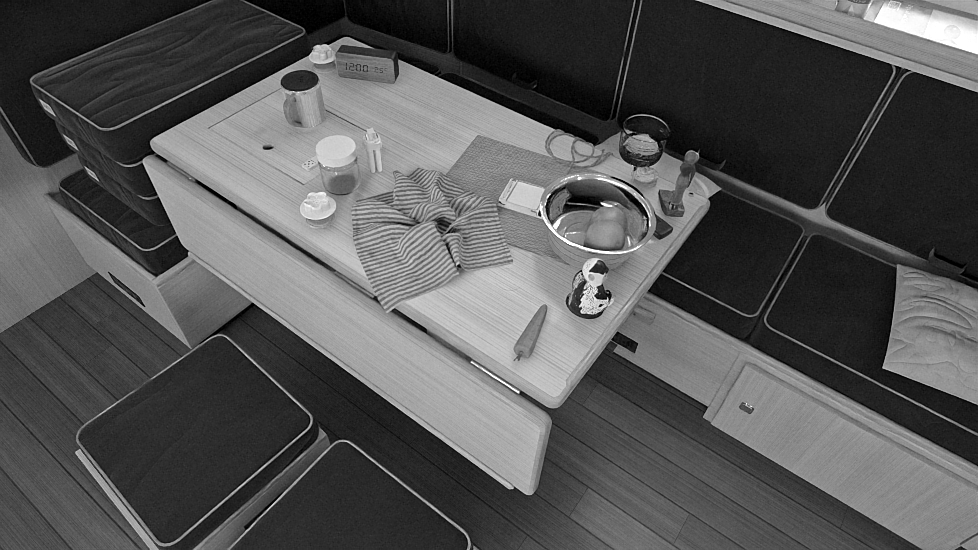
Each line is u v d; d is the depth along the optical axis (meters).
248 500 1.250
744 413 1.672
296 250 1.241
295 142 1.423
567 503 1.640
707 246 1.662
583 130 2.000
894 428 1.422
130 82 1.522
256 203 1.284
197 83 1.544
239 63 1.611
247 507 1.251
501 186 1.340
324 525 1.151
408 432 1.758
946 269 1.559
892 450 1.440
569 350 1.069
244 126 1.456
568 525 1.602
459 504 1.628
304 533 1.141
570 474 1.693
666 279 1.609
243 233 1.302
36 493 1.608
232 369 1.370
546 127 1.495
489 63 2.113
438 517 1.178
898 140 1.480
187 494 1.185
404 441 1.740
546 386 1.020
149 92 1.501
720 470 1.715
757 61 1.569
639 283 1.175
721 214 1.750
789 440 1.629
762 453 1.726
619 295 1.154
